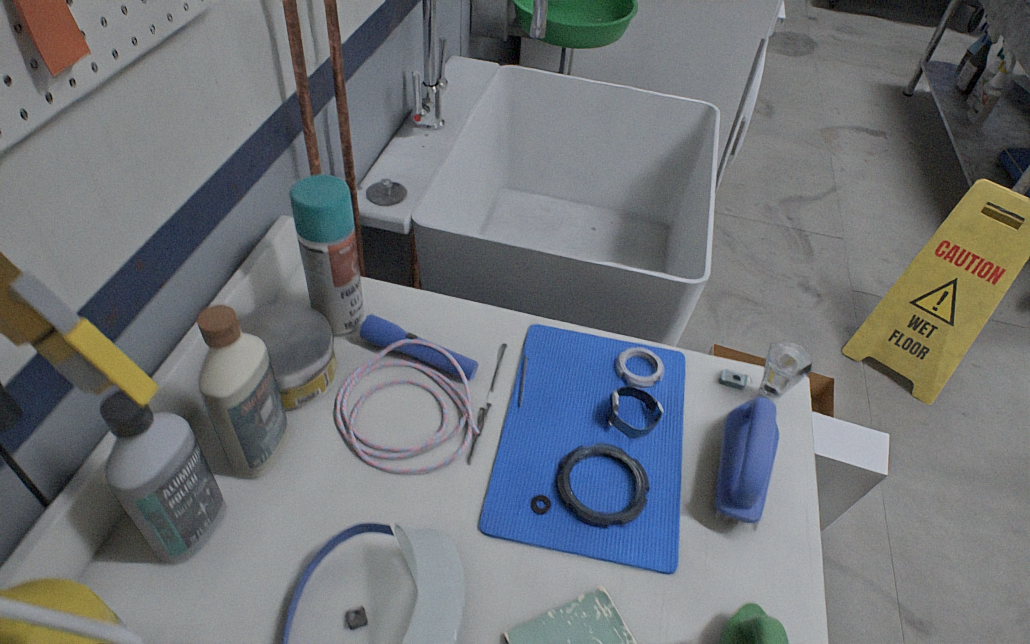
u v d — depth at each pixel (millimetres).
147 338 701
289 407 778
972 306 1915
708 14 1751
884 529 1765
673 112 1489
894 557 1712
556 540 698
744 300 2328
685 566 695
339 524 695
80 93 521
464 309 920
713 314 2268
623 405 825
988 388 2139
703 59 1833
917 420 2026
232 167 784
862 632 1574
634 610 659
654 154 1563
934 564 1707
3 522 566
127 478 547
